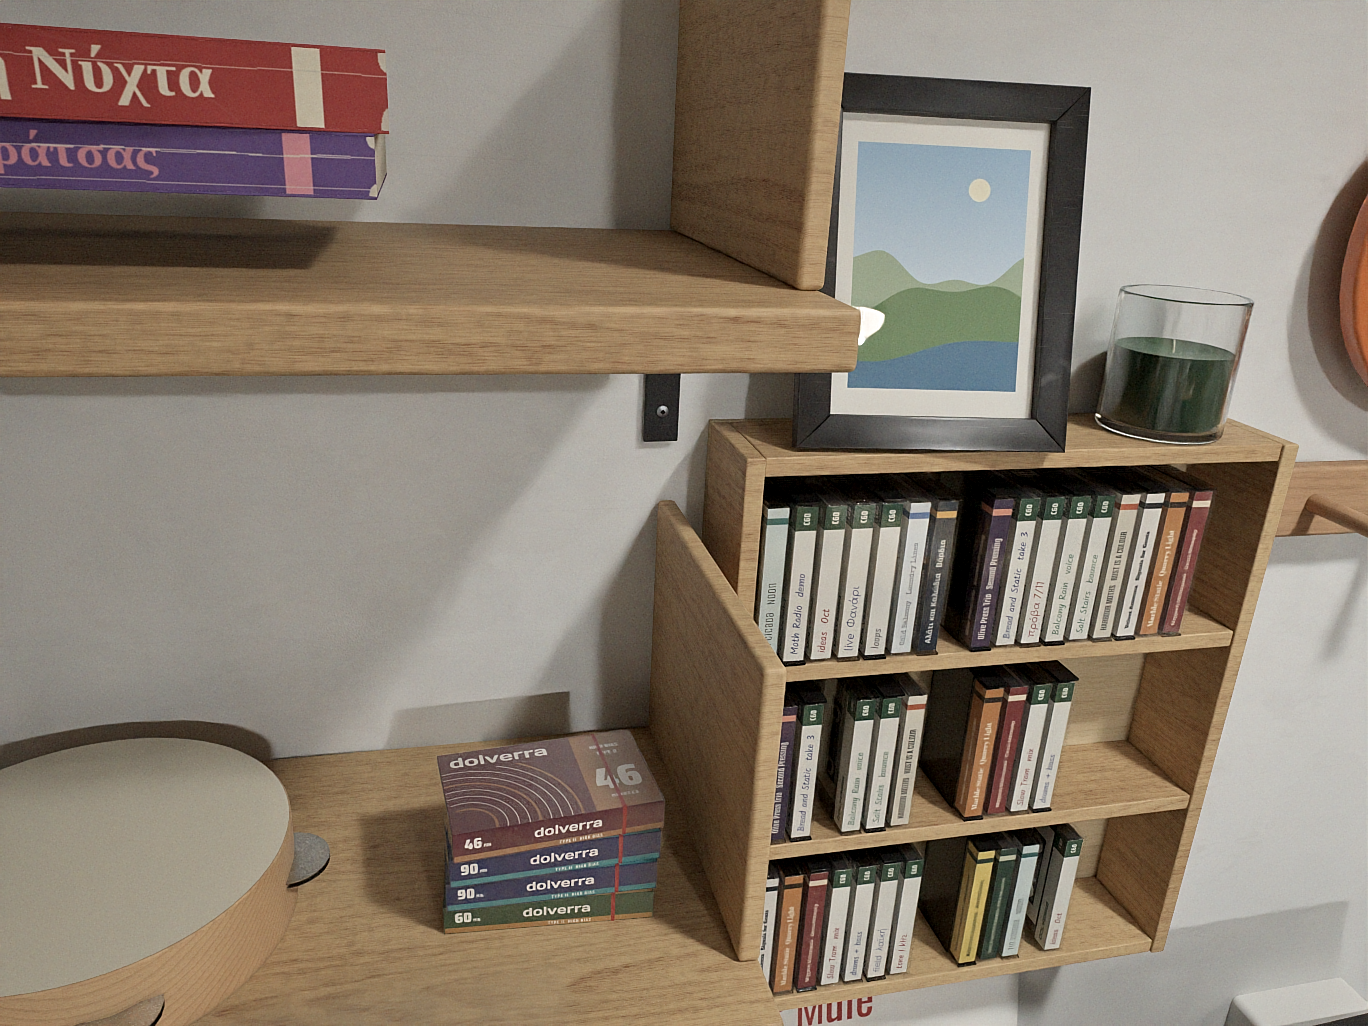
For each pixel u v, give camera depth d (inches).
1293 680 34.55
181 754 23.37
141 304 12.62
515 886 21.05
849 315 14.84
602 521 26.58
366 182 14.66
